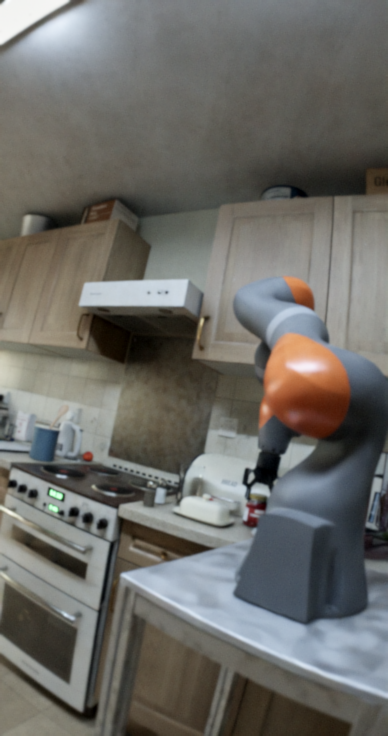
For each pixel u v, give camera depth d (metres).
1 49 1.072
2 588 1.237
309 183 1.633
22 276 2.118
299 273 1.357
